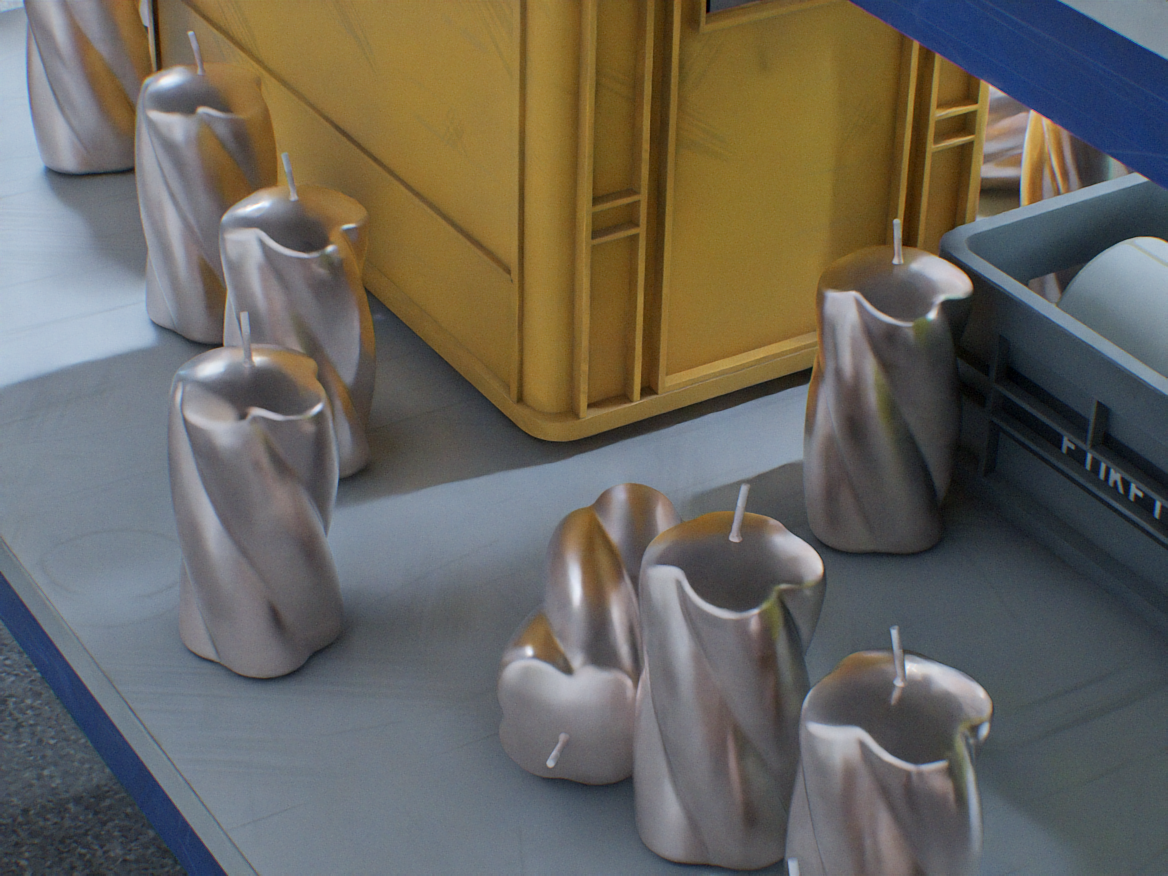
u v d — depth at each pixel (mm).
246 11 1468
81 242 1478
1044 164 1399
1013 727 1142
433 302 1364
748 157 1286
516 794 1099
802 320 1356
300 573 1132
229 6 1486
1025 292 1206
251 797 1094
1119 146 507
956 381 1203
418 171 1339
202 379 1106
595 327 1285
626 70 1223
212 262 1366
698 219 1288
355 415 1275
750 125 1277
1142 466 1172
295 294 1225
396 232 1379
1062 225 1281
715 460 1309
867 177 1333
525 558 1237
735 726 1025
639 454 1312
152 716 1136
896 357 1183
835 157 1315
